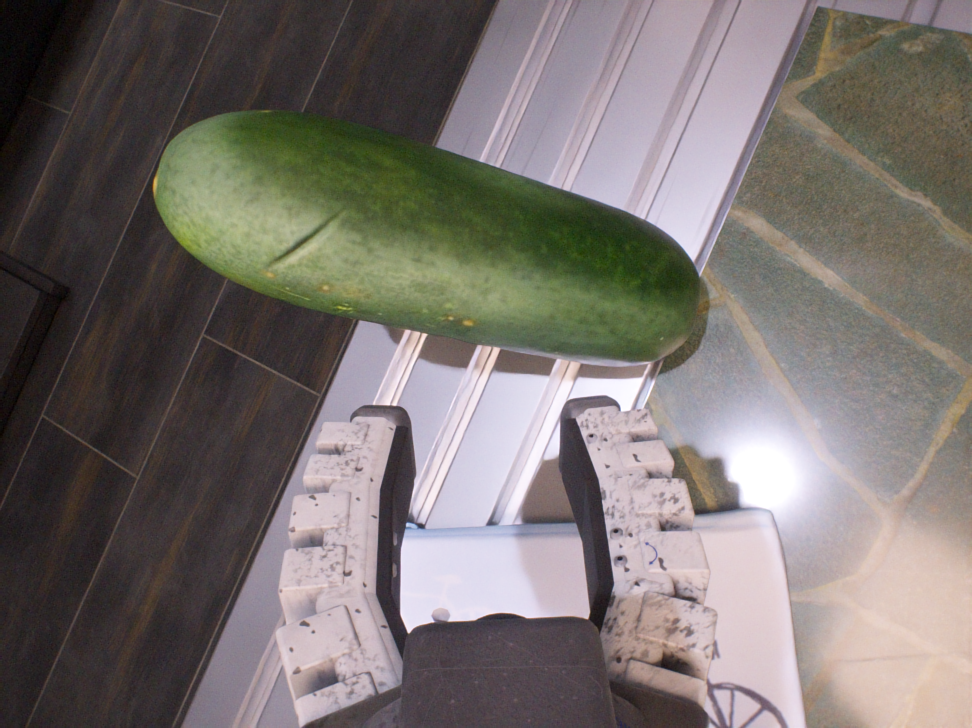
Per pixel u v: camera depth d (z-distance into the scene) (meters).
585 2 0.344
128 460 1.533
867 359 0.277
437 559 0.310
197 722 0.354
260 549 0.357
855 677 0.262
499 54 0.355
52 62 1.821
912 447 0.267
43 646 1.533
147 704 1.420
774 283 0.293
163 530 1.473
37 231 1.742
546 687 0.084
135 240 1.627
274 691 0.342
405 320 0.234
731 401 0.292
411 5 1.468
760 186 0.301
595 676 0.085
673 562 0.140
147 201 1.633
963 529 0.258
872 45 0.295
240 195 0.201
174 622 1.429
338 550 0.145
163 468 1.498
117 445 1.550
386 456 0.169
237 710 0.348
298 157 0.205
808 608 0.271
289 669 0.125
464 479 0.327
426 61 1.434
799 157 0.297
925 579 0.259
